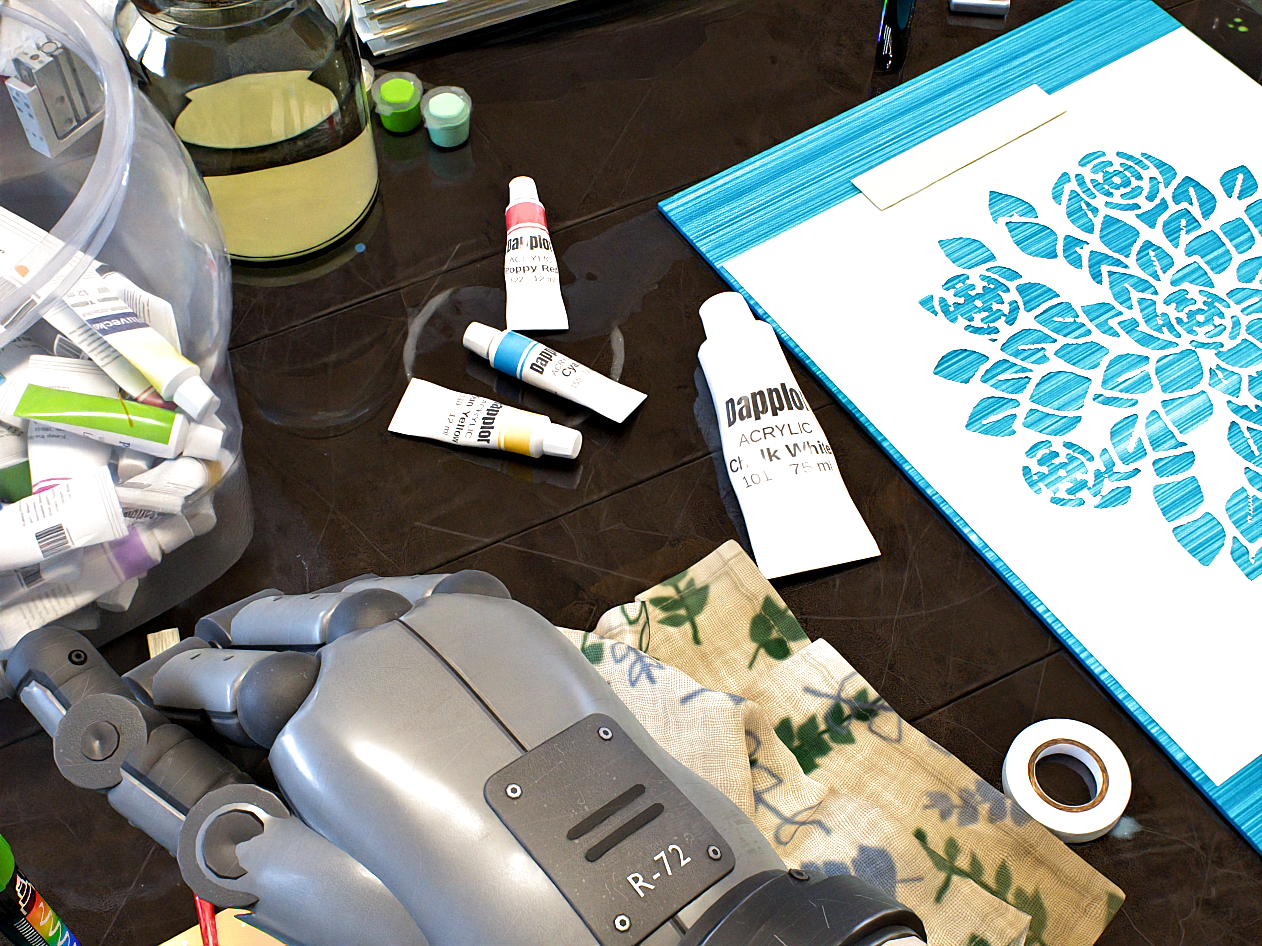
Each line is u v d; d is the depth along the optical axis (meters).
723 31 0.869
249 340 0.745
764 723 0.612
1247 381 0.728
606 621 0.636
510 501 0.695
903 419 0.714
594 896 0.284
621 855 0.290
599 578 0.673
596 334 0.748
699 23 0.872
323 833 0.294
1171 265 0.769
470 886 0.283
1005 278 0.763
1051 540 0.679
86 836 0.607
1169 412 0.719
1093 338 0.742
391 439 0.713
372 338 0.745
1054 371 0.731
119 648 0.652
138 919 0.589
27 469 0.649
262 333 0.746
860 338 0.740
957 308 0.752
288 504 0.692
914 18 0.876
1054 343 0.740
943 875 0.582
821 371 0.730
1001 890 0.596
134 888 0.596
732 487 0.700
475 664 0.309
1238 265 0.769
